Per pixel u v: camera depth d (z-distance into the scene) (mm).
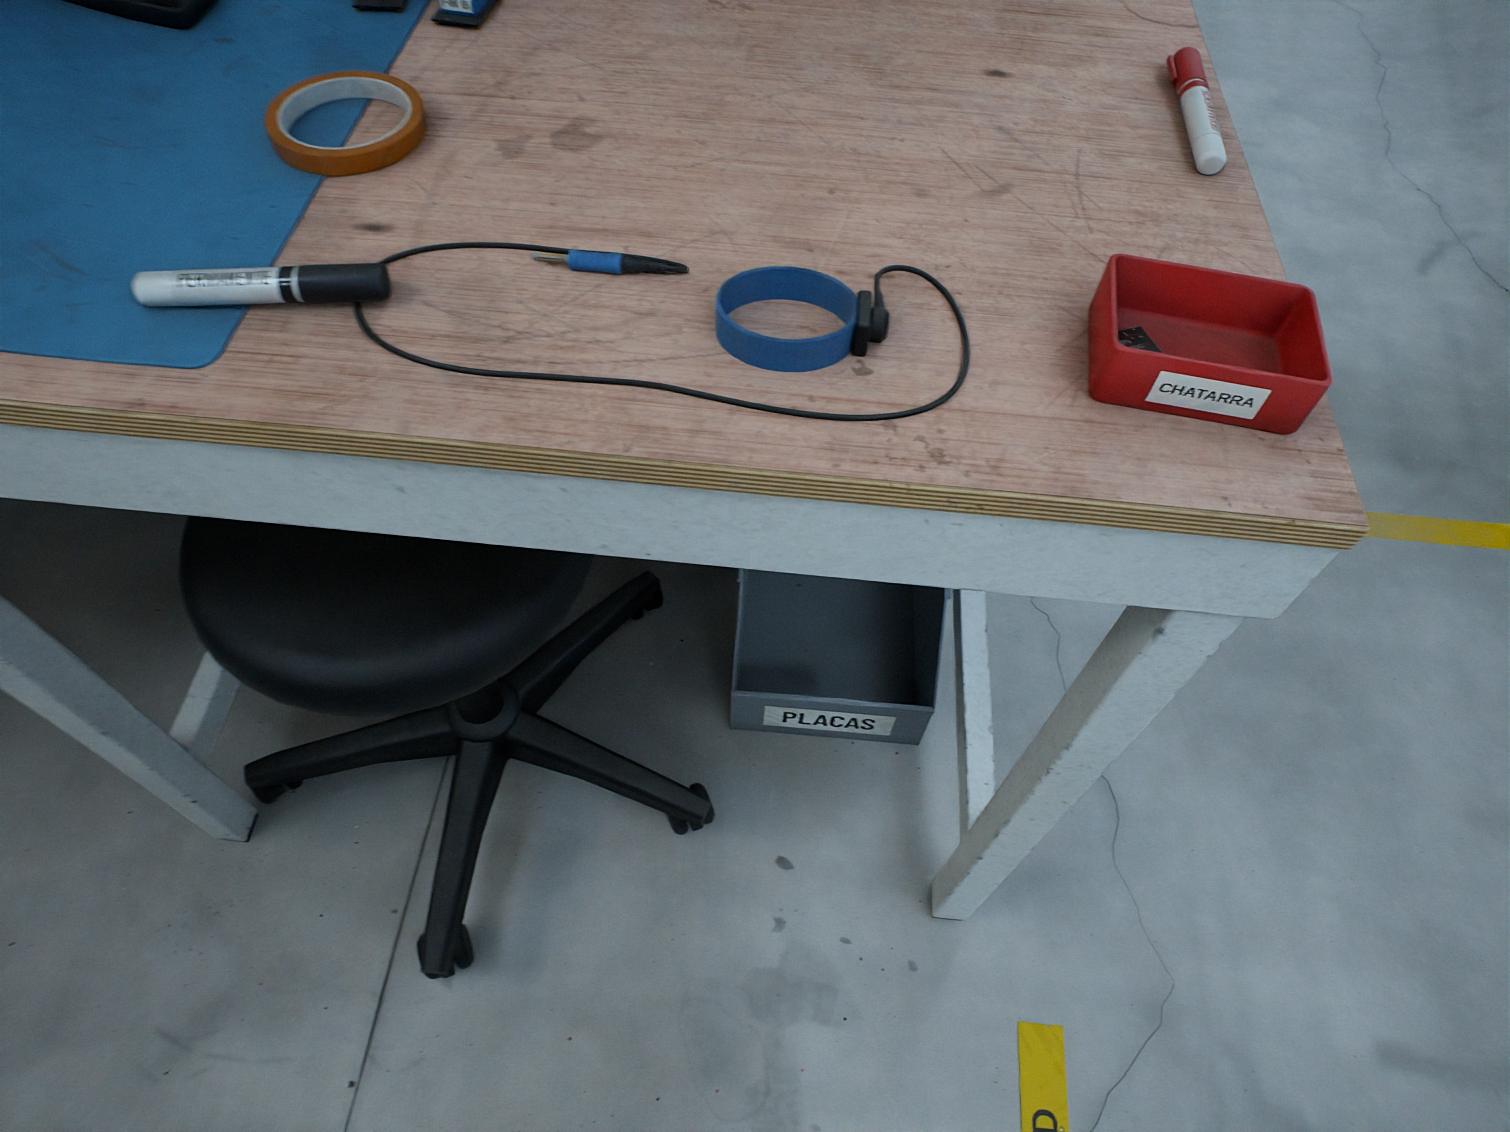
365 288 455
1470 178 1904
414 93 554
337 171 523
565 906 1069
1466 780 1186
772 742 1185
